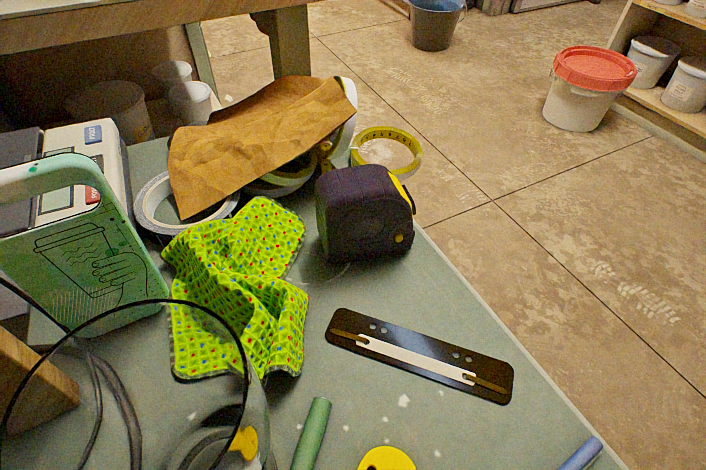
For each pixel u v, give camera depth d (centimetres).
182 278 35.4
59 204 35.4
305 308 33.4
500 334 33.4
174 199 43.3
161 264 37.6
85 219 25.4
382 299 35.5
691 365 111.0
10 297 31.8
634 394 105.4
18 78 121.5
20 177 21.8
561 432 28.5
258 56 228.5
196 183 41.4
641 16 181.8
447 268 37.9
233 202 40.3
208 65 143.1
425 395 30.0
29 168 22.1
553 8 285.4
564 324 118.7
